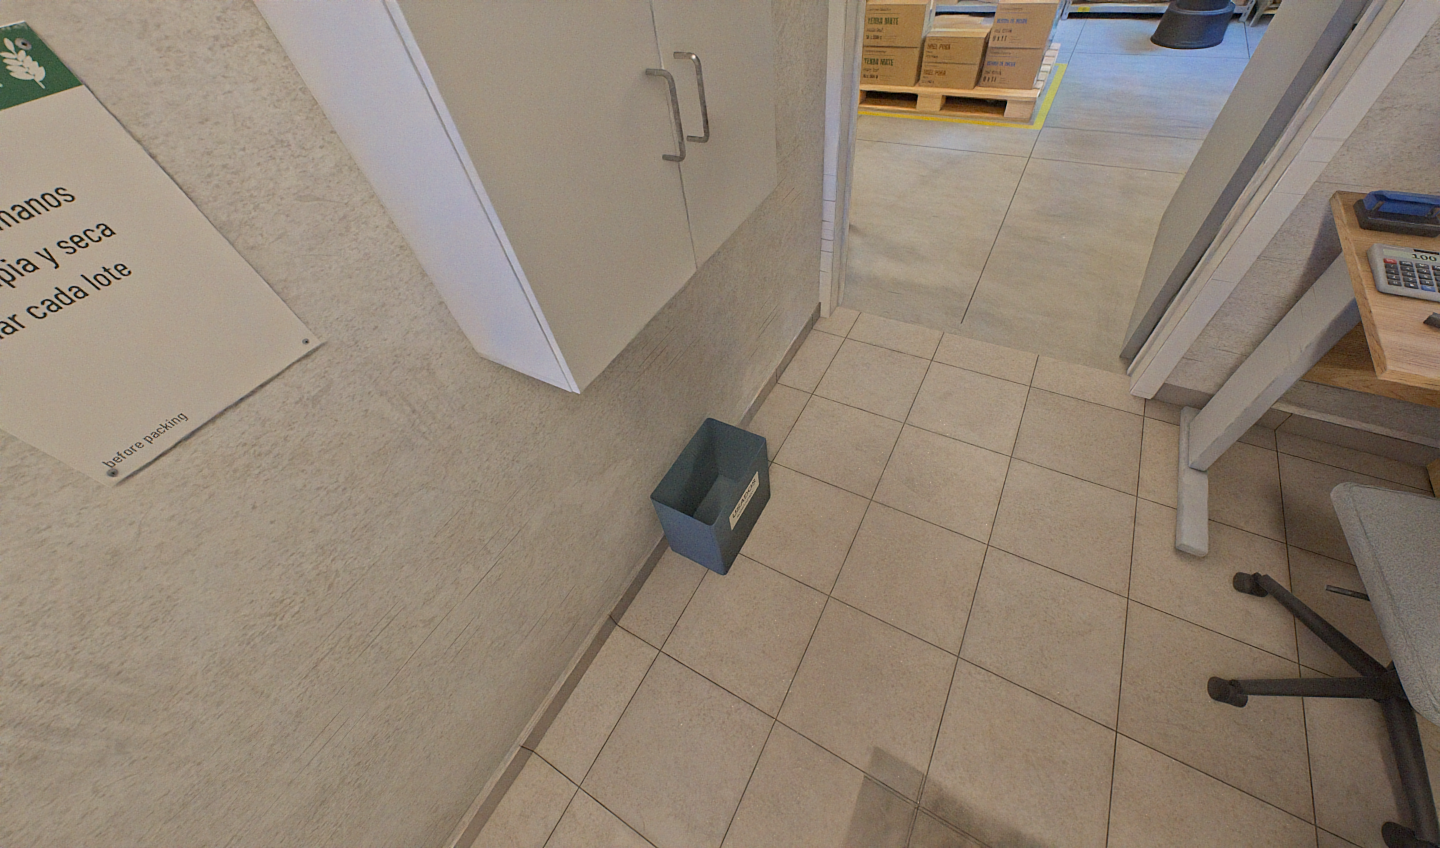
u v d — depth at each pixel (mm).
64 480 446
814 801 1135
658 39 617
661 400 1281
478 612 947
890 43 3259
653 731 1256
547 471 992
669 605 1454
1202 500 1446
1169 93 3227
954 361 1944
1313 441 1571
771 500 1639
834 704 1252
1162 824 1051
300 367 575
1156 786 1090
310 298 563
